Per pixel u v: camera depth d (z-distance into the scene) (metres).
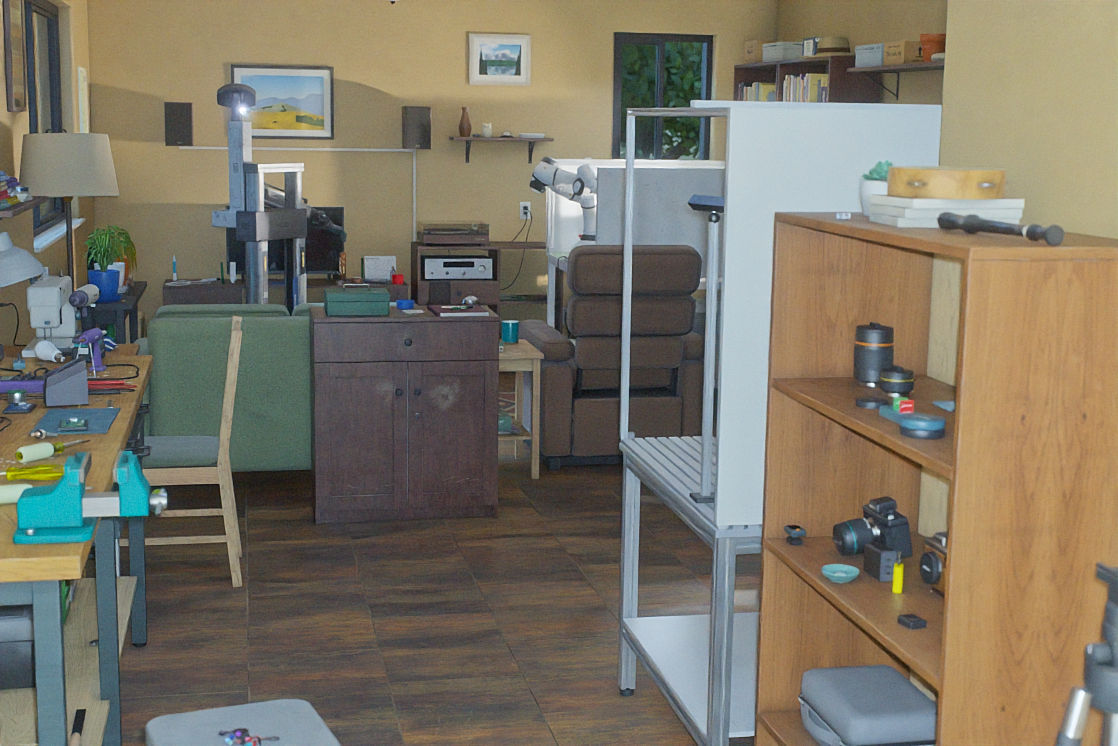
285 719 2.520
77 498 2.661
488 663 4.649
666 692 3.906
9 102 6.150
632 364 7.145
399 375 6.134
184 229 9.822
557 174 8.718
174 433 6.404
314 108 9.849
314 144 9.899
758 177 3.291
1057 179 2.591
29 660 3.760
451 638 4.866
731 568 3.446
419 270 9.693
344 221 10.018
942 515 2.983
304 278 8.353
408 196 10.075
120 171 9.685
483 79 10.036
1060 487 2.240
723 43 10.332
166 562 5.637
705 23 10.285
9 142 6.198
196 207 9.815
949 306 2.938
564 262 9.135
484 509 6.344
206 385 6.397
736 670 3.963
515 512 6.432
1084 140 2.506
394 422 6.162
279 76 9.772
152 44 9.598
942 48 7.689
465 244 9.882
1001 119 2.778
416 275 9.760
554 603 5.234
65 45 8.652
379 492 6.204
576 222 9.801
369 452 6.168
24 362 4.384
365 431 6.151
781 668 3.081
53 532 2.639
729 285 3.319
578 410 7.153
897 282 2.995
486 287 9.777
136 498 2.683
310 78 9.813
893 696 2.883
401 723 4.179
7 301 6.071
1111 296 2.206
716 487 3.402
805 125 3.292
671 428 7.260
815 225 2.730
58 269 7.765
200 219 9.832
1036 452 2.223
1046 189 2.627
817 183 3.319
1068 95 2.552
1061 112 2.574
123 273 7.804
